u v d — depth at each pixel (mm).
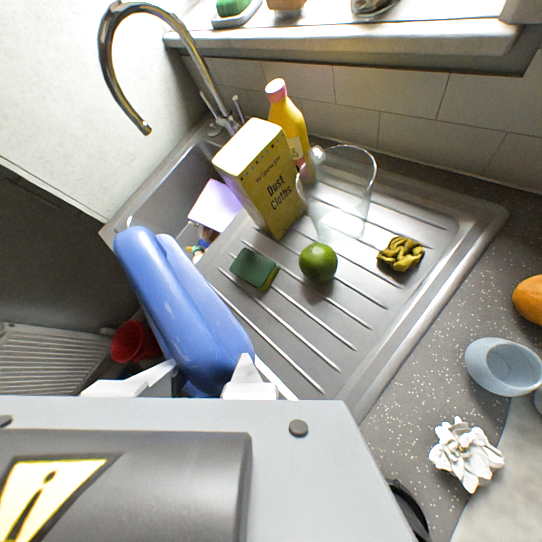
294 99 542
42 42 516
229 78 633
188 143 792
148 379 113
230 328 180
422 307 365
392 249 405
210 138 757
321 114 526
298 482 53
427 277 382
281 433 68
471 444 277
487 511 267
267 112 646
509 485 269
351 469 57
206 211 730
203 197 742
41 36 511
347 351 386
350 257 444
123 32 594
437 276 374
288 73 494
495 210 378
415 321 362
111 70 418
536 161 337
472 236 377
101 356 1569
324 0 406
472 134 362
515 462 273
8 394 1270
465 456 271
